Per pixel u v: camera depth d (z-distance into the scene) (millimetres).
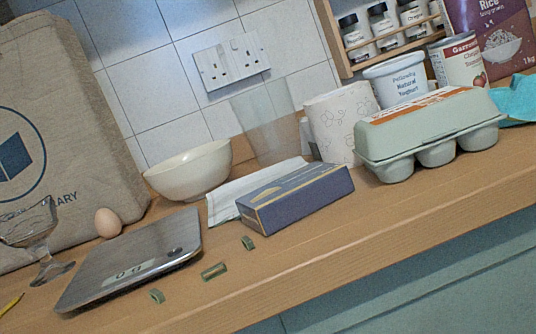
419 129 492
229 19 955
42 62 737
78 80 756
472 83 704
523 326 504
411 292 469
